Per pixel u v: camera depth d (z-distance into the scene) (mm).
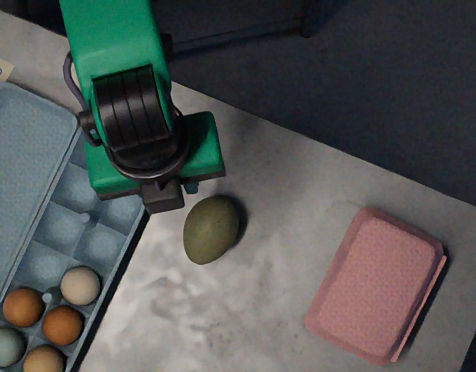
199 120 950
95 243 1288
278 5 2065
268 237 1290
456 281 1284
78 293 1229
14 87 1269
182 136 921
